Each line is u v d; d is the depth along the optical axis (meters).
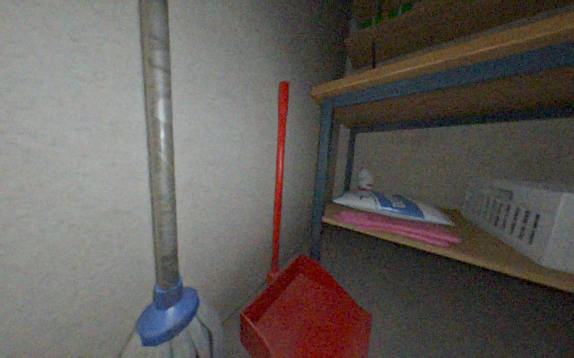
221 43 0.272
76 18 0.149
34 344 0.151
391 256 0.628
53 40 0.141
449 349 0.317
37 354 0.154
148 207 0.214
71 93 0.152
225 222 0.327
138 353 0.164
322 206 0.531
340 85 0.428
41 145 0.142
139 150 0.199
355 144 0.951
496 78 0.301
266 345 0.262
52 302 0.157
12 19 0.125
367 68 0.882
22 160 0.135
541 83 0.376
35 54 0.134
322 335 0.332
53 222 0.152
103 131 0.172
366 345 0.319
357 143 0.943
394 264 0.579
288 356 0.295
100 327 0.189
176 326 0.177
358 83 0.404
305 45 0.513
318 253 0.558
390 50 0.747
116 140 0.181
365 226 0.451
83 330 0.177
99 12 0.160
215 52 0.265
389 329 0.352
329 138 0.504
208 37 0.253
